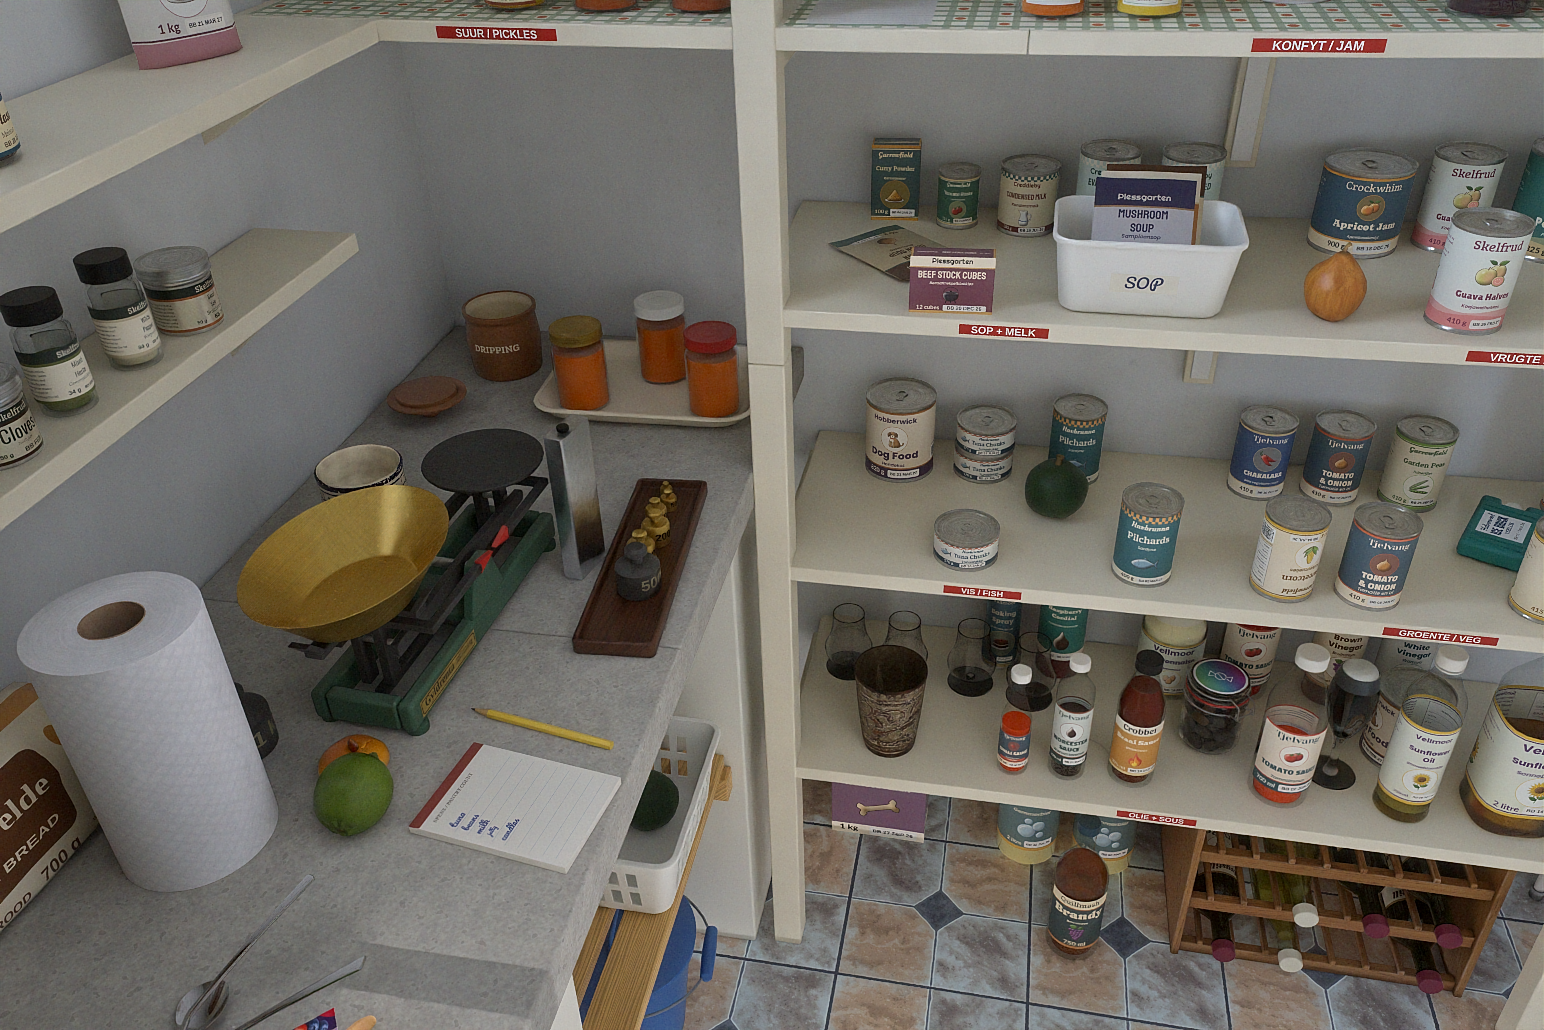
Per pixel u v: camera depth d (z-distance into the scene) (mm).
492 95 1685
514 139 1714
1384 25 1139
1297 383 1691
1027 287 1413
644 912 1544
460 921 966
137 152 963
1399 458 1624
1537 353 1248
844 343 1789
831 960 1977
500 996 909
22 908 982
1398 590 1465
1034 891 2079
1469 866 1800
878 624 2050
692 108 1641
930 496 1712
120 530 1222
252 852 1024
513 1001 906
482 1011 900
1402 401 1677
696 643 1295
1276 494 1681
